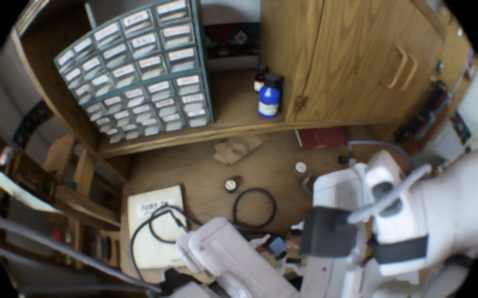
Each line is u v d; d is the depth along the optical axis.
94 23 0.237
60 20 0.099
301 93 0.296
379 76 0.250
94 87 0.217
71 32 0.158
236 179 0.497
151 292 0.119
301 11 0.170
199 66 0.249
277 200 0.458
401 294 0.149
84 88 0.204
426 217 0.055
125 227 0.407
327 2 0.135
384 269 0.075
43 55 0.101
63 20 0.109
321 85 0.279
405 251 0.060
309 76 0.260
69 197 0.236
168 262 0.350
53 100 0.170
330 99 0.313
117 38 0.193
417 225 0.060
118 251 0.526
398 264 0.064
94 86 0.216
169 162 0.533
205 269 0.181
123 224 0.412
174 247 0.375
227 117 0.379
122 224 0.411
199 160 0.535
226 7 0.332
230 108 0.396
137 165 0.528
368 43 0.185
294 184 0.482
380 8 0.112
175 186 0.471
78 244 0.411
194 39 0.221
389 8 0.103
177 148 0.563
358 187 0.157
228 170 0.514
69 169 0.745
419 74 0.217
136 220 0.410
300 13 0.175
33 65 0.083
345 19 0.154
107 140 0.359
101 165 0.860
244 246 0.213
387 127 0.489
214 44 0.437
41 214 0.398
